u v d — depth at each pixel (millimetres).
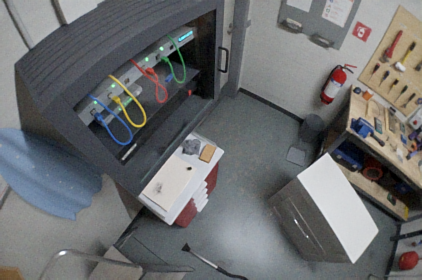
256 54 1913
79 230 960
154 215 1732
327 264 1444
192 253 1533
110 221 1275
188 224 1581
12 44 271
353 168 1626
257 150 2092
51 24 358
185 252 1565
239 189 1874
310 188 1098
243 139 2161
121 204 1321
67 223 835
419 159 1033
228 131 2212
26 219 545
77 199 794
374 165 1479
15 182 430
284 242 1599
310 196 1079
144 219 1707
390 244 1427
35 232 612
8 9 192
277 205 1613
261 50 1834
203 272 1473
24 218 533
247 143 2136
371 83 1271
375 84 1245
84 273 906
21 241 523
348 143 1657
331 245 1024
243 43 1754
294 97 2060
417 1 446
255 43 1804
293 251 1548
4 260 370
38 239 638
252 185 1894
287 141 2154
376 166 1460
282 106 2288
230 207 1784
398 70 976
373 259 1380
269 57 1846
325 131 2002
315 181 1120
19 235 509
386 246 1426
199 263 1516
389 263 1287
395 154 1062
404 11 596
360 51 1155
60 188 669
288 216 1492
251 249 1579
